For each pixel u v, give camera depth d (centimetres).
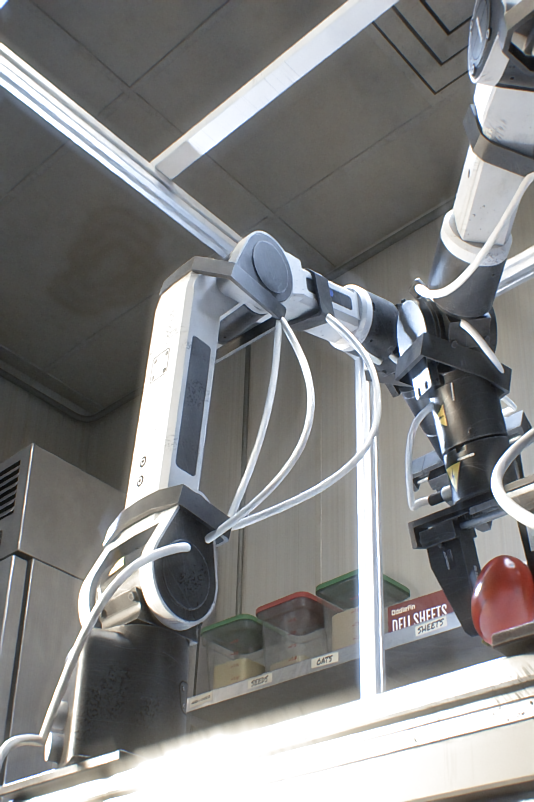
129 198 329.8
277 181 321.9
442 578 89.8
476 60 73.4
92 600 77.9
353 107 298.0
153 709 70.7
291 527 323.1
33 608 275.9
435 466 118.6
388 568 290.3
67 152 314.5
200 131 156.2
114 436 411.0
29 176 322.9
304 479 326.4
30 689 268.0
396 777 48.4
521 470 118.0
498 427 87.9
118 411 415.3
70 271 358.5
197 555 76.0
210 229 168.3
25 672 268.3
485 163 79.9
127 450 401.2
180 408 82.5
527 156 78.8
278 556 322.7
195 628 76.1
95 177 323.0
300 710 285.4
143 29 279.4
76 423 420.0
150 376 86.8
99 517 302.6
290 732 55.6
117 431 410.8
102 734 69.1
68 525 293.0
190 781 60.5
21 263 356.1
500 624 82.8
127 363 400.0
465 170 83.0
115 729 69.6
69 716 70.0
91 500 302.2
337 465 318.3
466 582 88.3
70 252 350.8
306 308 100.8
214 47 283.3
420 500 92.7
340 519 309.6
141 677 71.4
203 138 157.3
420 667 257.1
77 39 282.6
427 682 50.5
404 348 92.8
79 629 285.5
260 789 54.1
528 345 282.9
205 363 86.2
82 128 152.3
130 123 305.4
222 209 332.3
